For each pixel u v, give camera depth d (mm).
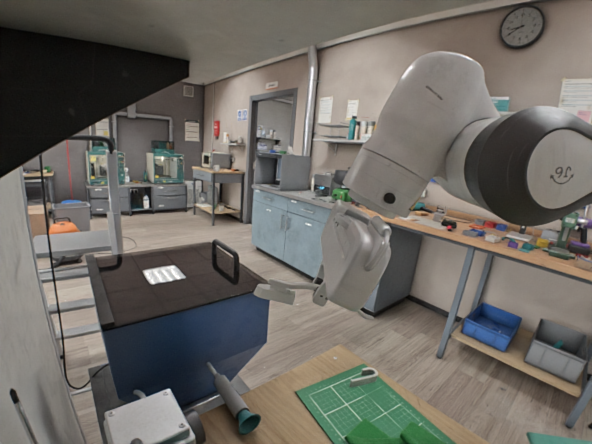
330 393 516
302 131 3623
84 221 3157
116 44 169
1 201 442
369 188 297
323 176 3083
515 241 1602
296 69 3562
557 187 194
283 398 500
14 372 355
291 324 2191
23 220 634
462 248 2302
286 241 3130
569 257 1386
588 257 1392
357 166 312
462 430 446
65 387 829
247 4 115
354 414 472
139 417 312
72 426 755
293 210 2974
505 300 2077
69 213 3019
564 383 1391
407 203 301
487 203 231
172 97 5355
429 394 1576
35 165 4232
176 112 5487
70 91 163
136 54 180
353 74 2913
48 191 4455
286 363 1765
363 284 265
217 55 189
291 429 439
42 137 160
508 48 1830
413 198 302
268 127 6945
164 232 4131
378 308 2348
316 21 127
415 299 2684
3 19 122
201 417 443
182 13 126
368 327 2231
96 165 4741
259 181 3501
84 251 1071
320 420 456
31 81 148
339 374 566
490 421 1381
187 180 5862
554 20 1582
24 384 390
